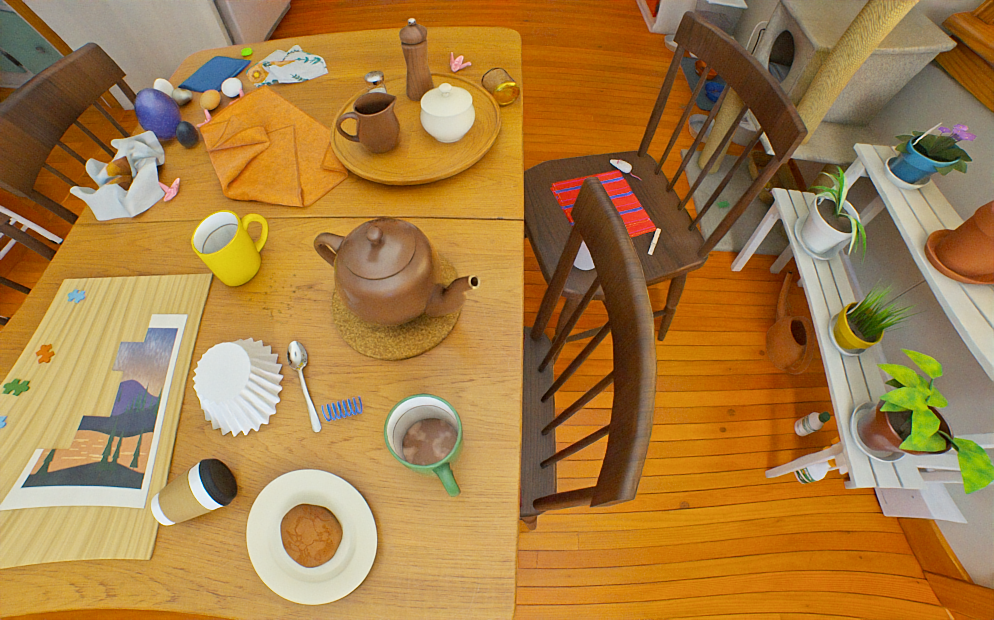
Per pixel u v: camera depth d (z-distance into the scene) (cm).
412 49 77.0
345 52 102.4
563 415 77.7
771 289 155.9
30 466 56.0
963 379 102.0
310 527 51.9
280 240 75.5
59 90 85.1
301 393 62.9
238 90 94.4
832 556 112.0
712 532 117.6
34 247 77.8
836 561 111.3
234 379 57.0
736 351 144.8
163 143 89.8
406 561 52.3
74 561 50.9
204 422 60.4
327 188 80.4
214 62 103.4
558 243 110.8
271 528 52.8
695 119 195.7
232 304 69.7
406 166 78.7
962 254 83.0
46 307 69.8
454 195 79.2
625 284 57.1
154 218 79.1
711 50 89.3
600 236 63.3
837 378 97.8
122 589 49.4
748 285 156.8
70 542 51.5
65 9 170.0
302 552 50.3
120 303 69.3
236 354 58.7
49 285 72.1
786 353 134.1
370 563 50.6
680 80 214.8
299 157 84.5
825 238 107.9
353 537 52.8
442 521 54.8
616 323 59.7
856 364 99.3
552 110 200.2
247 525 52.1
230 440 59.3
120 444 57.5
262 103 93.8
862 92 115.5
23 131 78.9
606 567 114.8
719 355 144.3
